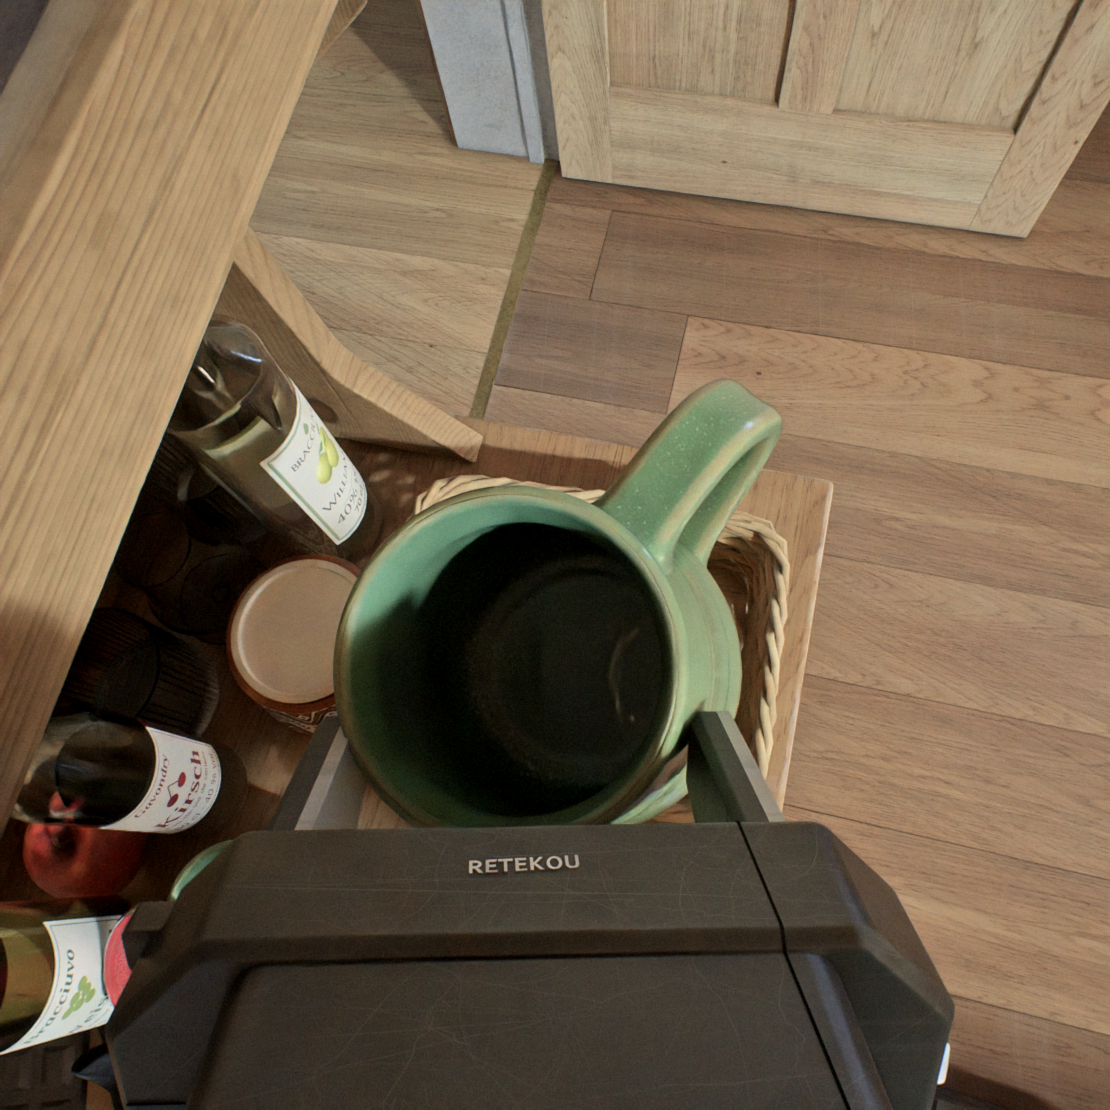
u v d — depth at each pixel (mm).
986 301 1657
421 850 135
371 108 1931
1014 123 1473
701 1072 105
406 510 672
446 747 254
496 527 213
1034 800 1382
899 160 1581
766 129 1586
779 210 1759
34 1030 450
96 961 488
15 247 153
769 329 1679
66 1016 471
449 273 1780
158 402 197
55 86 163
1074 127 1438
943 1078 1149
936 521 1534
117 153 170
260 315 538
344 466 583
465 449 673
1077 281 1653
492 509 193
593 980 117
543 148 1820
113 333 179
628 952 120
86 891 558
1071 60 1333
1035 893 1341
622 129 1664
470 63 1660
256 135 213
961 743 1417
